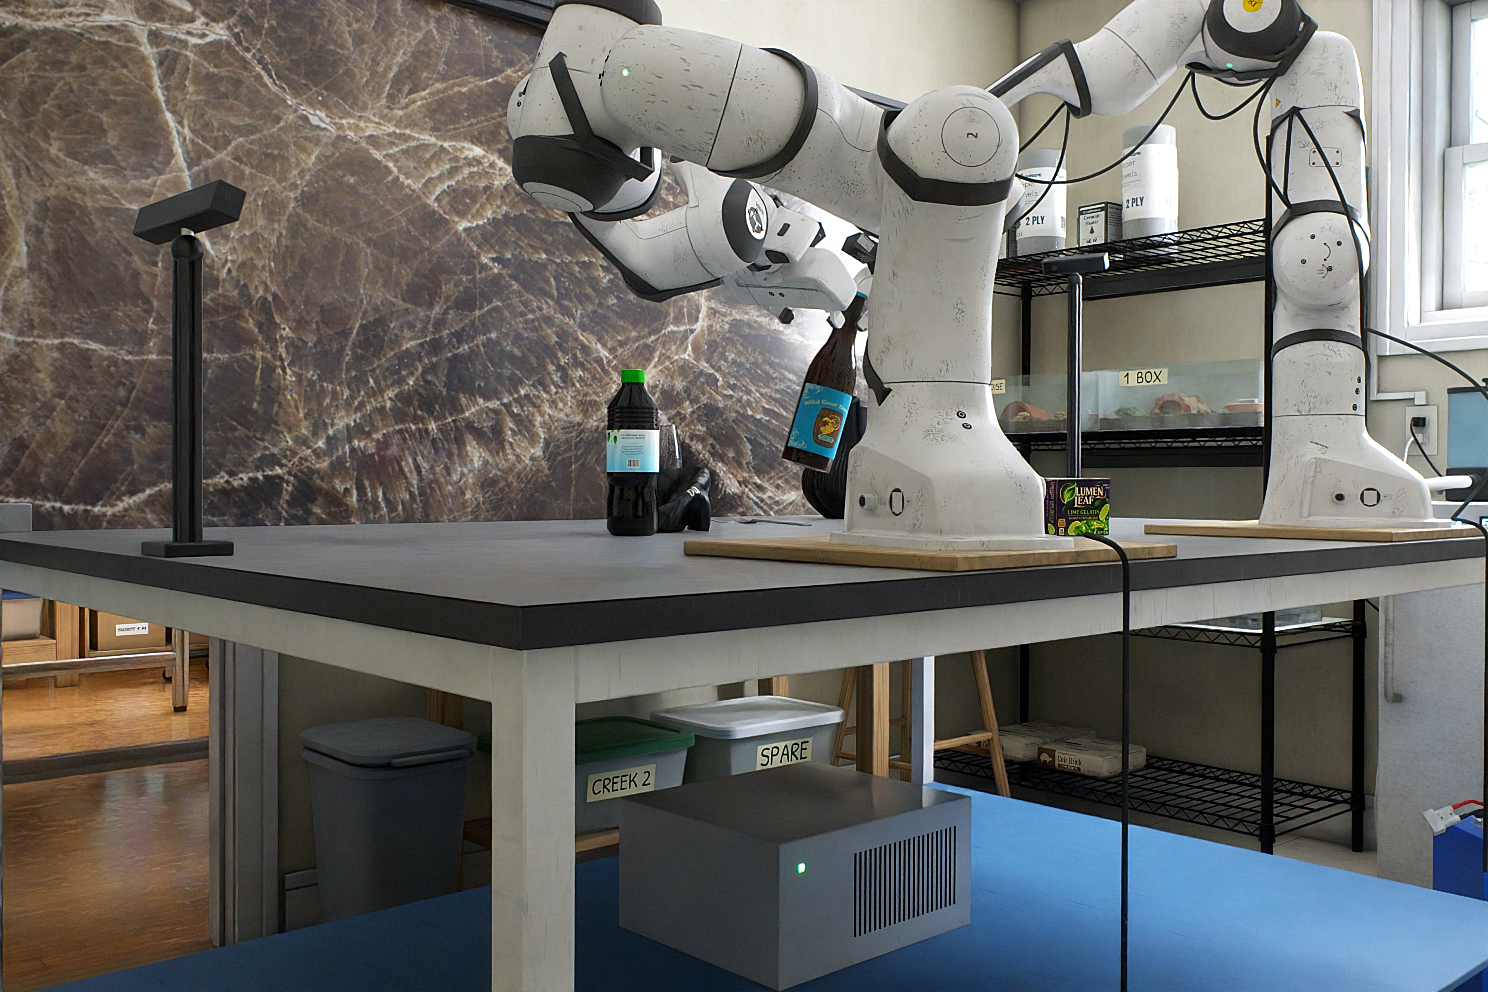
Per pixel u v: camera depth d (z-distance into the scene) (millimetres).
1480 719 2480
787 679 3223
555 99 1191
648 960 1798
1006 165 1091
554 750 742
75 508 1754
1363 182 1686
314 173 1970
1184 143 3562
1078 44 1780
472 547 1336
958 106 1078
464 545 1377
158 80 1819
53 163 1732
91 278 1764
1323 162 1672
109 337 1780
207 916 2673
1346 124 1675
